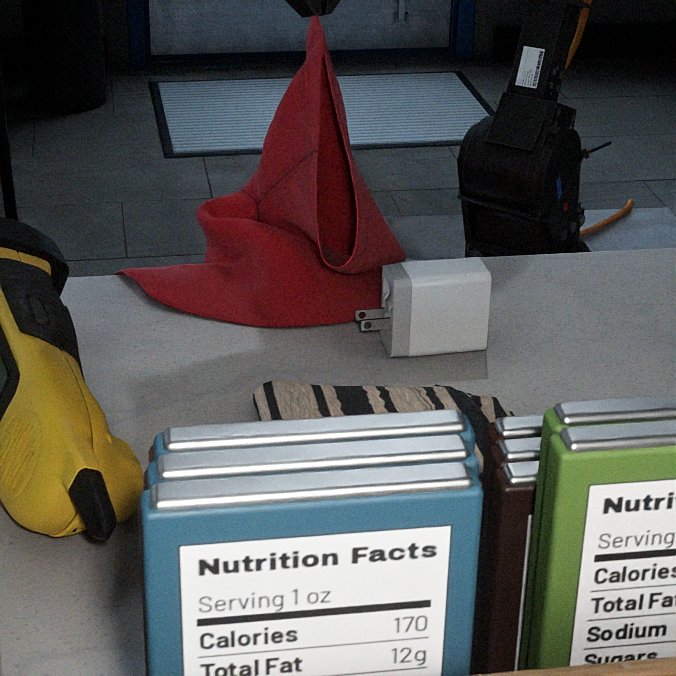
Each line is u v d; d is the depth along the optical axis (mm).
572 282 928
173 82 4078
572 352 845
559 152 1194
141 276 902
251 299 888
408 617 342
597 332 868
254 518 323
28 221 3219
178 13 4177
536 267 947
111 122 3797
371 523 328
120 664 599
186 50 4229
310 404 738
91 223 3216
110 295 899
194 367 821
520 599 406
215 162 3558
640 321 881
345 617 339
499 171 1203
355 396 752
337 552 330
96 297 896
